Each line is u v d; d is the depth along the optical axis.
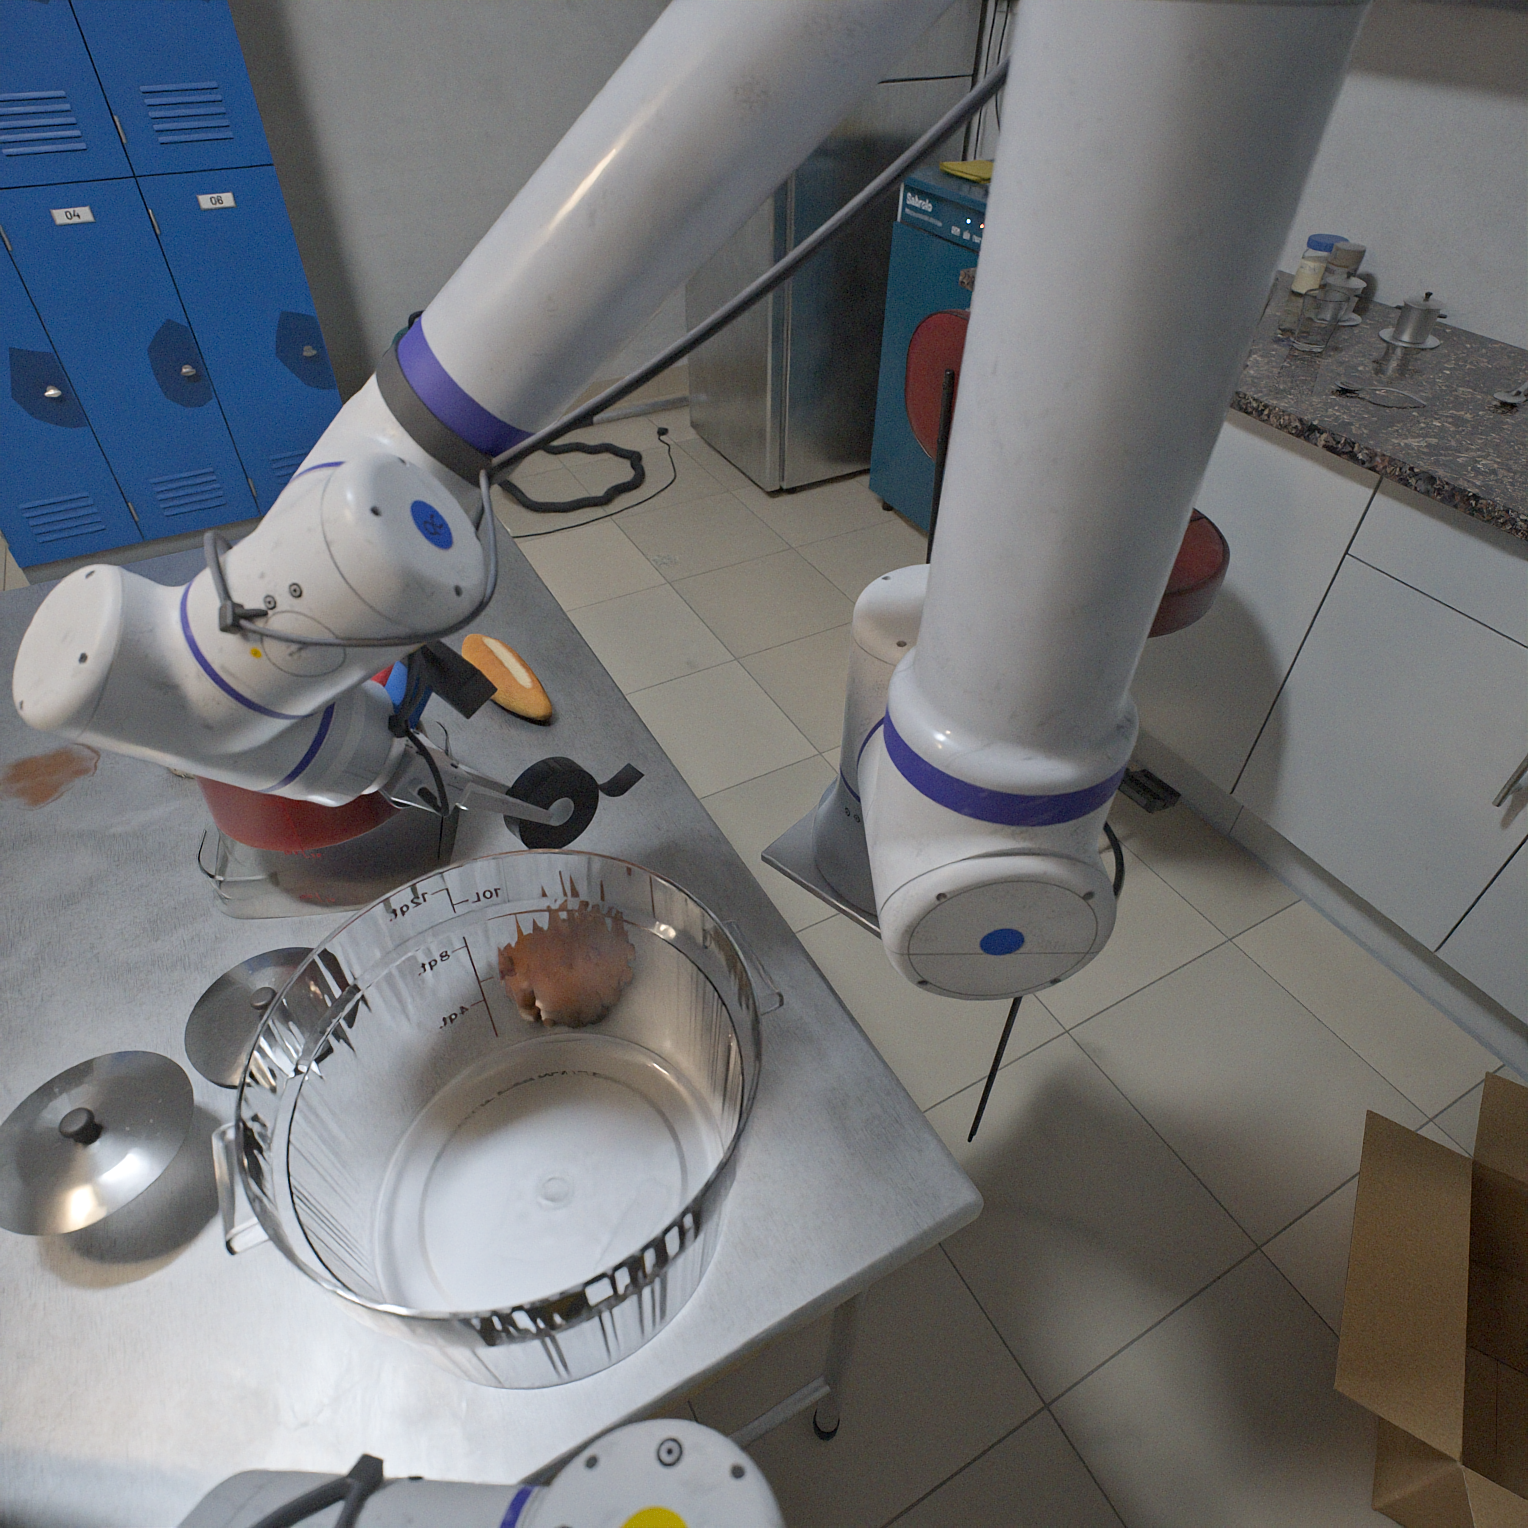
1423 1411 1.053
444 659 0.676
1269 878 1.903
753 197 0.522
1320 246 1.825
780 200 2.460
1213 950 1.773
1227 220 0.376
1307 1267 1.367
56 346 2.301
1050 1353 1.283
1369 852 1.632
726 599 2.617
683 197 0.506
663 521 2.930
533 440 0.585
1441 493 1.314
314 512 0.492
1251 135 0.357
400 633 0.519
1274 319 1.781
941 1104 1.543
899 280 2.523
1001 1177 1.457
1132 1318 1.316
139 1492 0.586
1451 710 1.435
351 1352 0.643
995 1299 1.332
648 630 2.505
